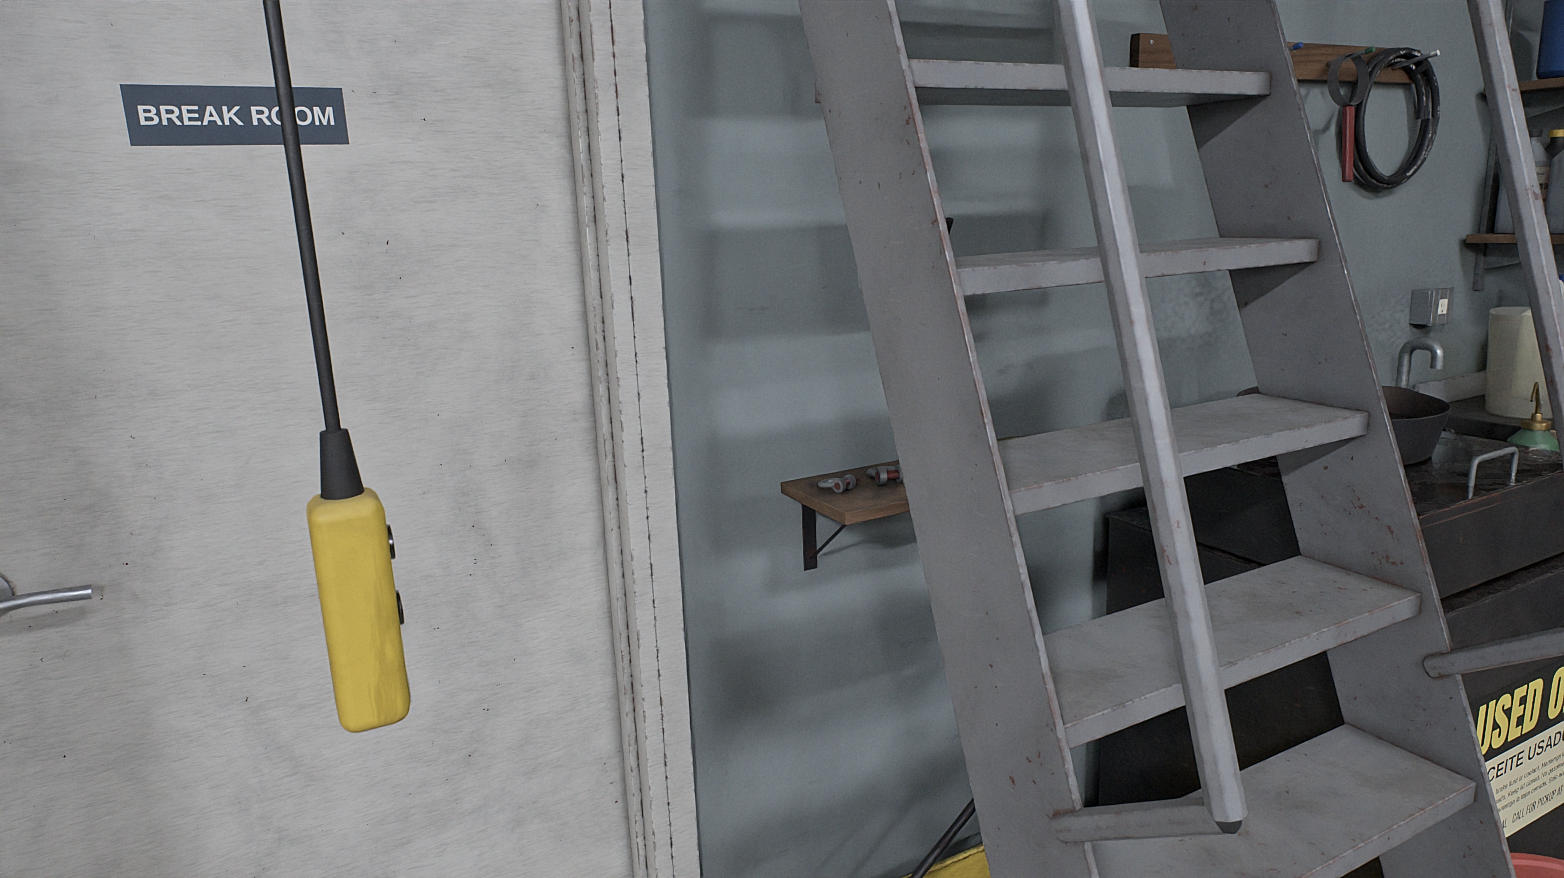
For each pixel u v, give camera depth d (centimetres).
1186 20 145.0
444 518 140.9
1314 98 202.7
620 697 157.9
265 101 121.2
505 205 137.0
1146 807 86.4
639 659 150.7
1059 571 192.4
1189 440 118.3
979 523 102.2
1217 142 143.3
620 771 162.1
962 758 189.0
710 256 145.3
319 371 64.9
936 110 159.4
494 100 133.8
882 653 174.8
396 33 126.7
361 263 129.7
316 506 65.3
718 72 140.7
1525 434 198.0
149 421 121.5
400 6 126.4
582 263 143.1
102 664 123.9
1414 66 210.5
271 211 123.7
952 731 186.5
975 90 113.4
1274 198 136.6
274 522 130.4
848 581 168.3
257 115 121.0
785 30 144.4
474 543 143.6
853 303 158.6
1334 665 138.5
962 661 108.4
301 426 129.8
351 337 130.7
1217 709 78.5
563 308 143.6
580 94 135.2
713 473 152.1
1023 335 176.9
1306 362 135.8
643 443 144.4
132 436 121.0
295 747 136.9
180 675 128.3
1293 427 122.6
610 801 162.2
